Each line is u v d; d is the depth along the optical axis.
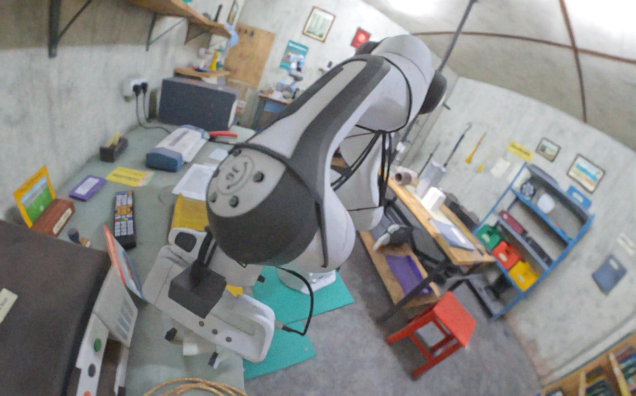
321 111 0.145
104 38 0.320
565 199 1.277
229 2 1.337
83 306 0.120
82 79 0.313
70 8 0.150
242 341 0.232
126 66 0.507
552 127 1.527
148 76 0.705
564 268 1.293
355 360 1.031
